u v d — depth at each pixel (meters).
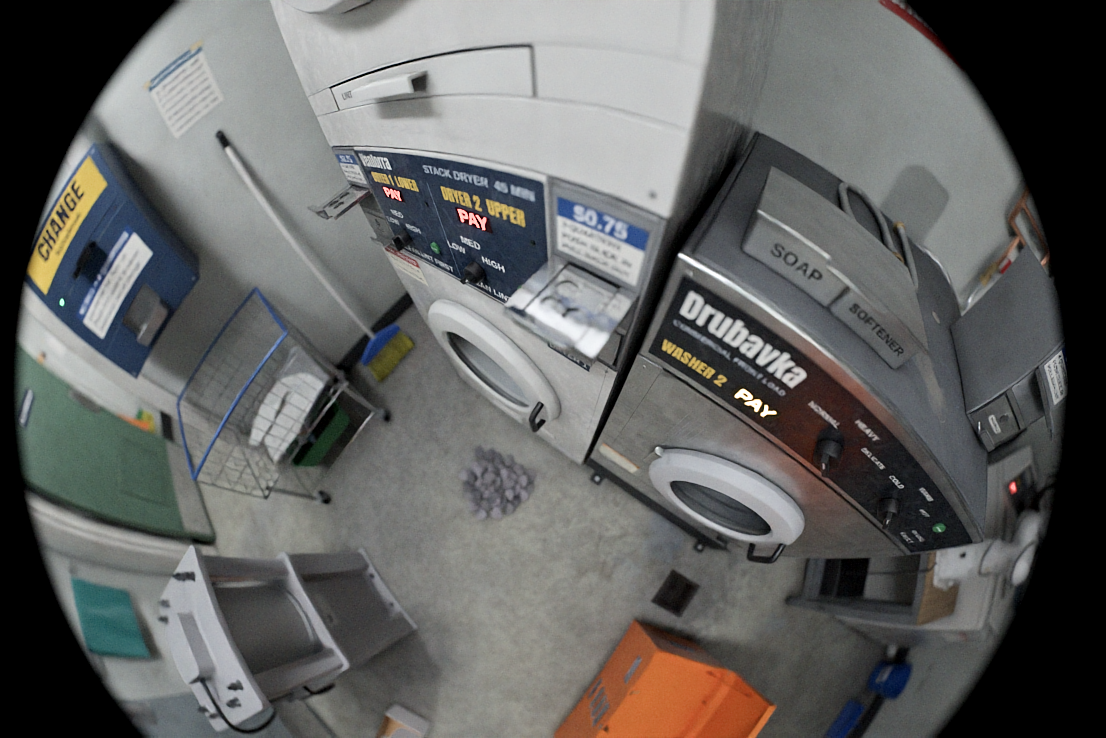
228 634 0.285
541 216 0.301
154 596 0.432
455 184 0.335
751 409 0.341
